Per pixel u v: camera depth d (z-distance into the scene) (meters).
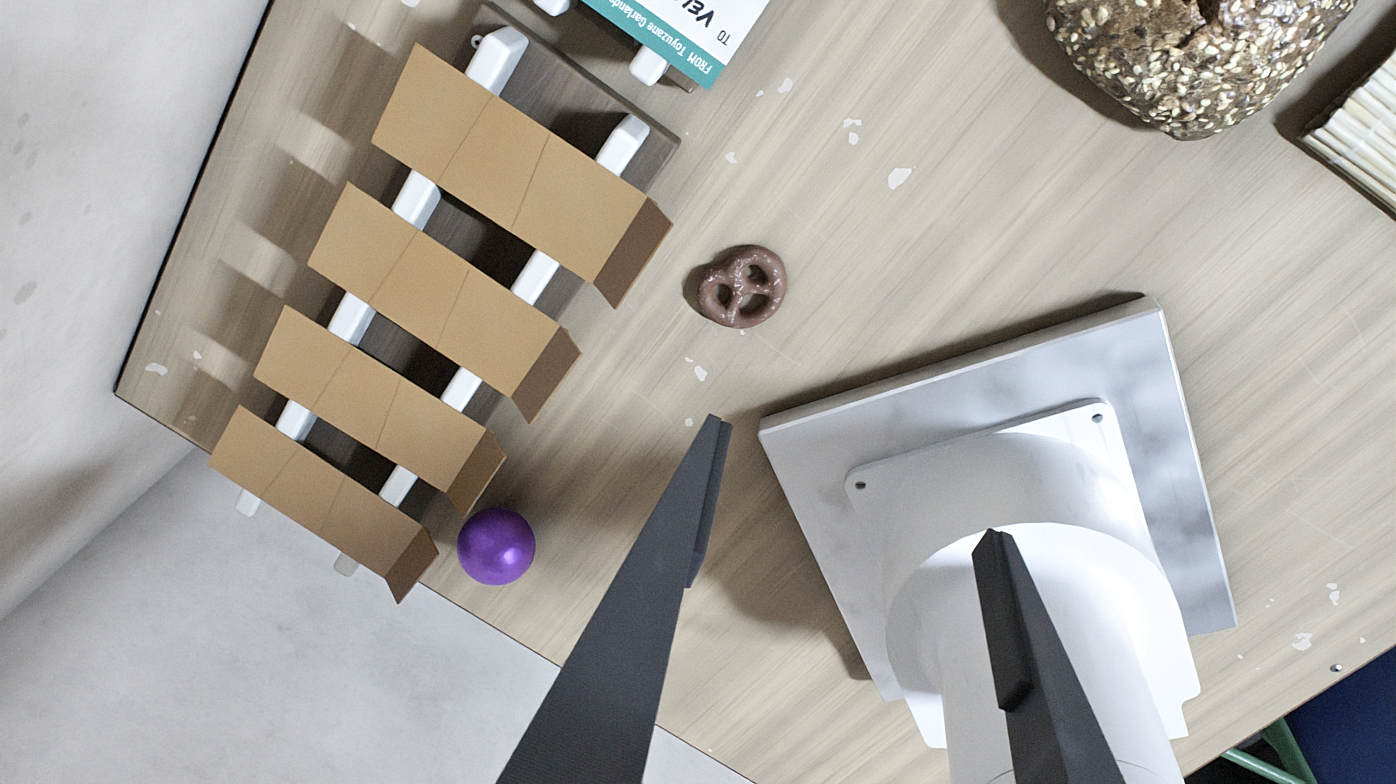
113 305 0.470
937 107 0.397
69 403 0.494
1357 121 0.365
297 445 0.478
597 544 0.535
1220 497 0.465
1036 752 0.110
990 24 0.379
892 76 0.394
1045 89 0.388
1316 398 0.434
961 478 0.422
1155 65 0.346
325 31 0.418
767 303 0.443
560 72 0.401
